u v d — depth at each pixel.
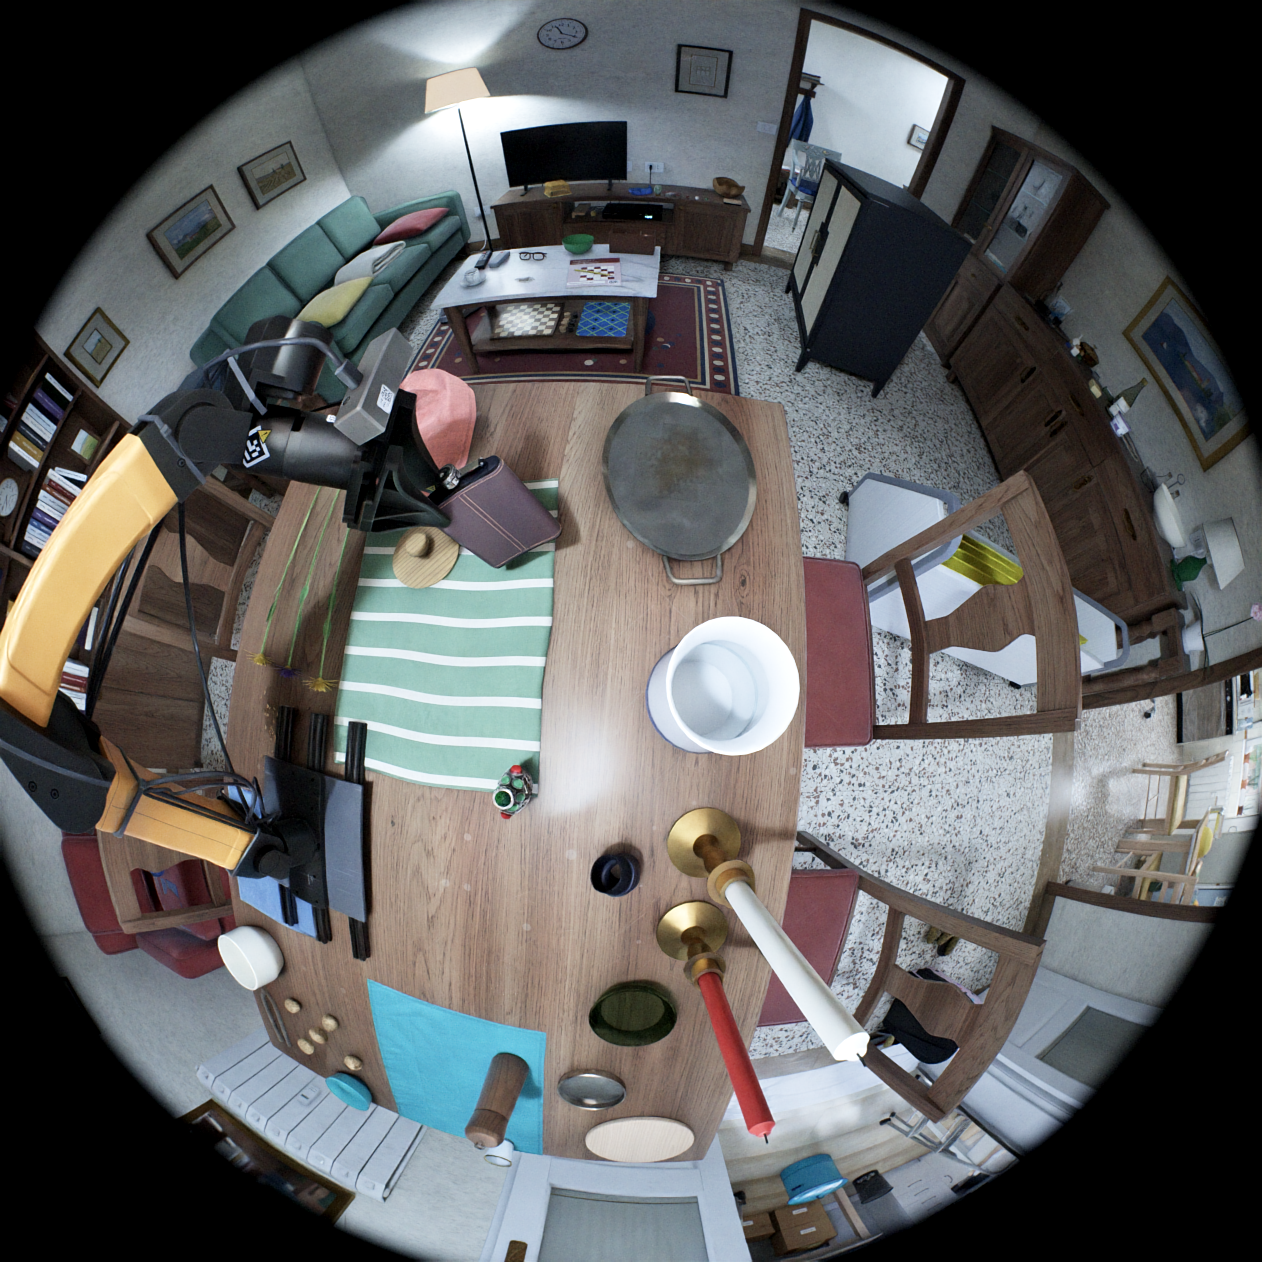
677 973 0.370
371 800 0.421
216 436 0.138
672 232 1.574
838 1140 0.591
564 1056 0.331
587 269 1.132
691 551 0.494
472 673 0.460
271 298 1.007
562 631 0.474
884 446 1.457
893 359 1.270
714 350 1.576
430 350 1.618
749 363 1.563
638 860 0.409
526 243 1.676
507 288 1.114
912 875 1.029
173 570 0.508
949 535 0.562
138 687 0.761
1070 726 0.291
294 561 0.504
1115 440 0.559
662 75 0.612
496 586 0.486
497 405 0.565
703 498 0.513
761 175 1.260
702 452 0.532
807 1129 0.666
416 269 1.408
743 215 1.377
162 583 0.884
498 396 0.570
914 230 0.652
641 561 0.495
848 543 1.245
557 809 0.424
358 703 0.449
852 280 0.988
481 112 0.815
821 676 0.762
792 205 2.275
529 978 0.367
